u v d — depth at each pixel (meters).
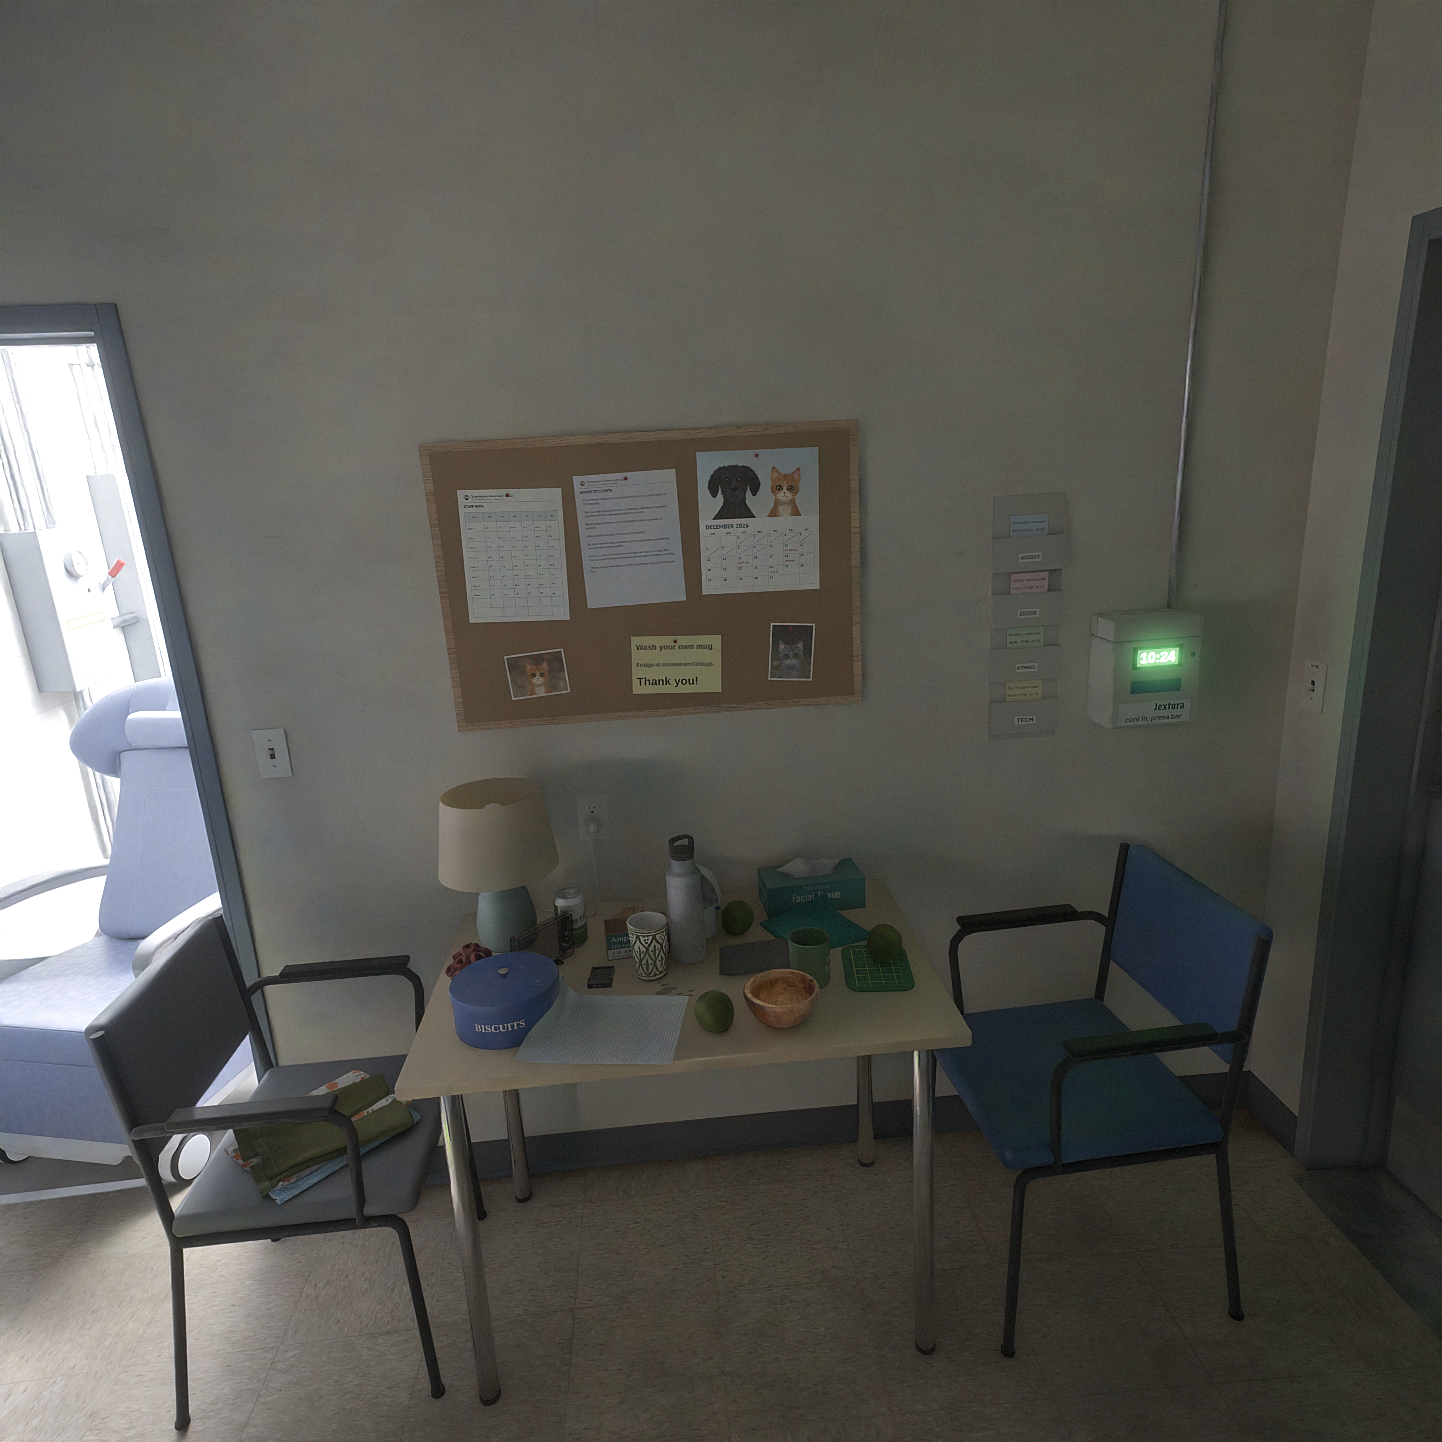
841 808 2.299
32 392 3.500
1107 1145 1.834
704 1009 1.715
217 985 2.063
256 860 2.228
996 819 2.335
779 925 2.117
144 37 1.803
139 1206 2.481
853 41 1.882
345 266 1.920
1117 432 2.113
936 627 2.198
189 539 2.034
